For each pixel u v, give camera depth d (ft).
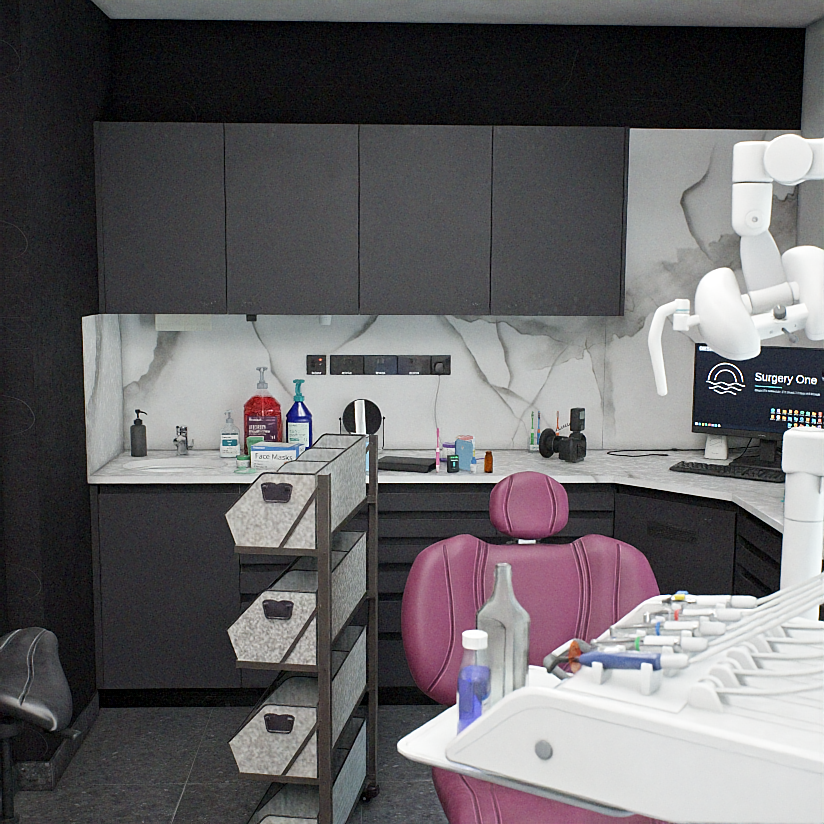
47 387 12.236
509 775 4.662
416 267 14.602
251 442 14.824
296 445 14.544
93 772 12.770
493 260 14.626
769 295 6.164
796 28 15.522
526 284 14.683
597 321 15.935
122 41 15.223
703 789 4.207
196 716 14.375
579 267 14.679
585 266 14.680
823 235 14.915
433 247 14.576
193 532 14.163
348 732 11.978
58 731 8.292
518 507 9.555
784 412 14.587
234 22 15.242
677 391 16.111
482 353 15.937
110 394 15.068
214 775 12.711
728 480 13.901
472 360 15.945
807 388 14.381
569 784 4.513
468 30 15.367
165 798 12.155
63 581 12.876
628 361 16.027
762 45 15.536
